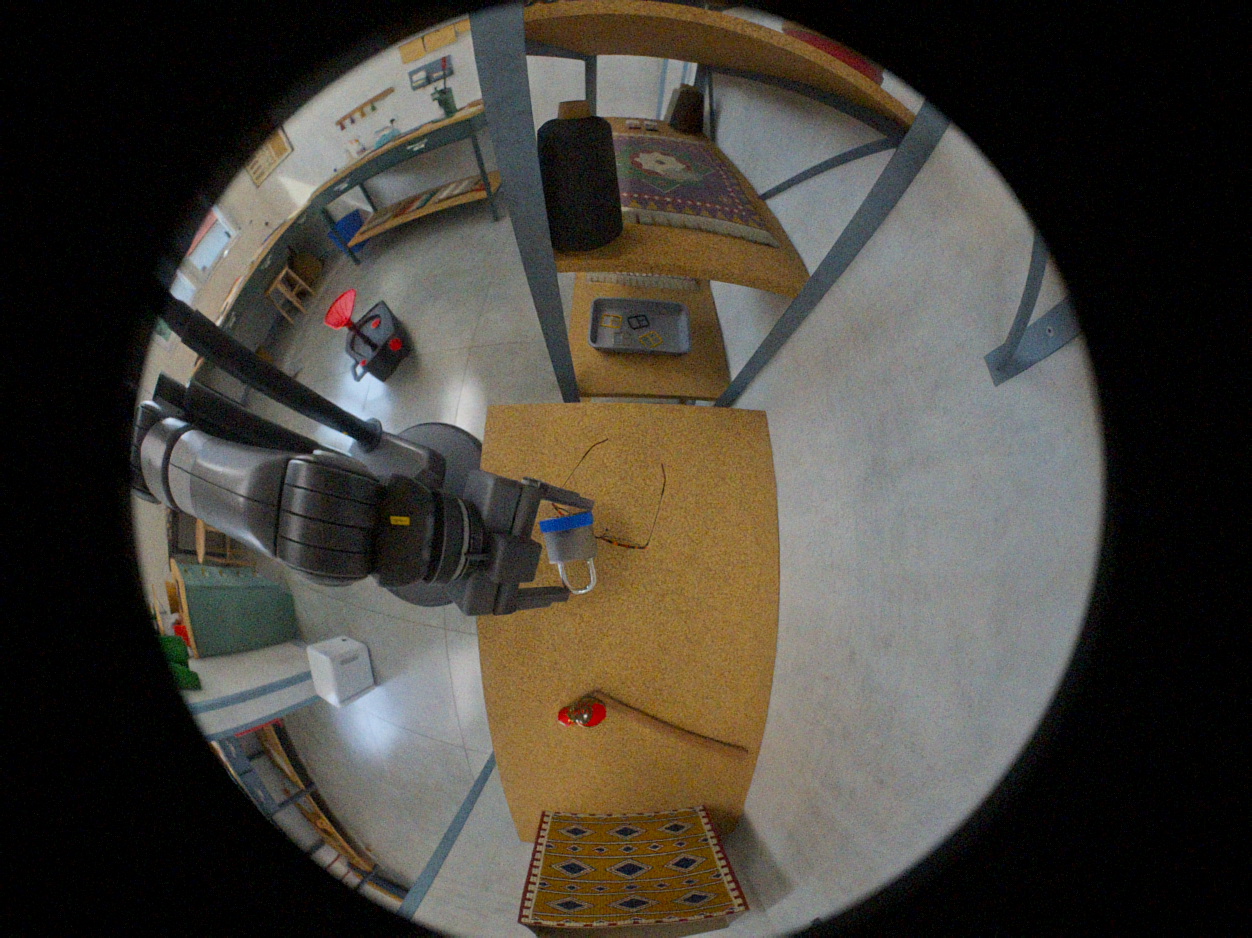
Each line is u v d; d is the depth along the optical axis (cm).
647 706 34.9
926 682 10.9
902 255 12.7
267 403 105.7
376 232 111.0
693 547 39.9
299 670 57.4
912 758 7.7
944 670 9.6
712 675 36.1
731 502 41.3
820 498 31.3
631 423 43.1
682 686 35.7
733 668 36.4
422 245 131.6
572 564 38.8
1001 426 7.6
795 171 21.3
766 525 40.8
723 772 31.9
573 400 59.0
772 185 27.9
